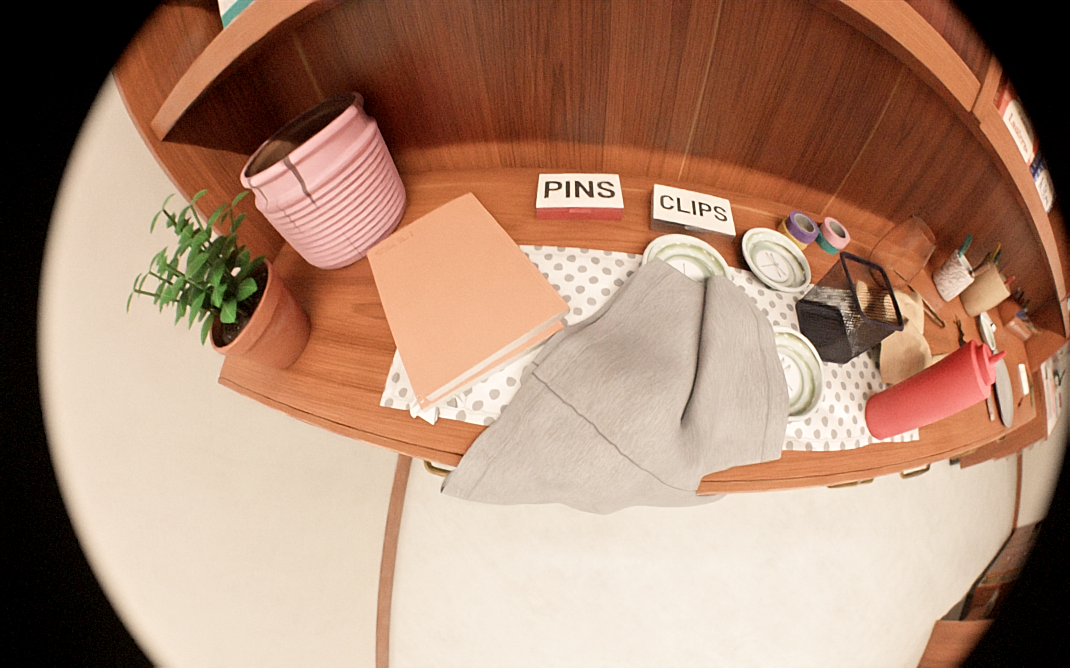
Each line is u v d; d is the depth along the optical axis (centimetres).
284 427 49.7
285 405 27.3
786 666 57.2
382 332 30.6
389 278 30.7
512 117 33.9
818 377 24.4
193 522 21.8
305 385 28.2
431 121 34.5
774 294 30.8
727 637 71.1
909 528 71.7
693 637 73.4
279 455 47.4
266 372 29.0
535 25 22.6
